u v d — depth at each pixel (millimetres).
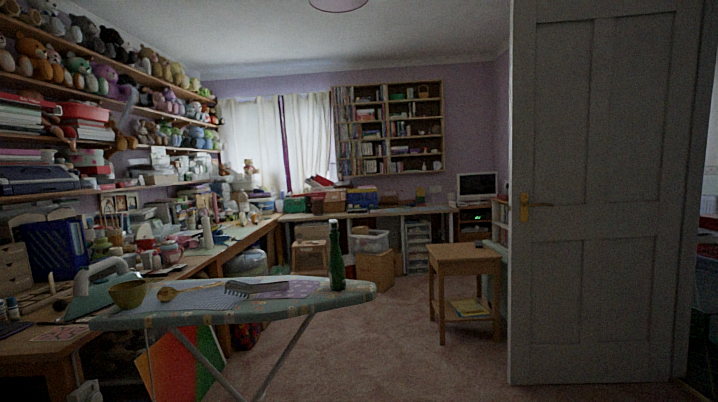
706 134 1725
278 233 3956
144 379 1626
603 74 1649
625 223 1758
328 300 1031
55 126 1918
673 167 1709
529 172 1728
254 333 2527
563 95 1680
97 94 2239
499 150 4029
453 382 1984
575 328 1867
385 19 2897
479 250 2429
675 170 1712
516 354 1884
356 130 4082
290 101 4084
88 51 2214
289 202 4131
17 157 1715
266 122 4145
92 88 2140
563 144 1717
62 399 1147
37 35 1928
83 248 1900
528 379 1905
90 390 1186
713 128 3582
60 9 2288
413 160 4259
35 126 1827
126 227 2462
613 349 1867
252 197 4006
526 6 1609
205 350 2138
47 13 1984
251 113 4130
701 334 2285
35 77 1845
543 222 1767
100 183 2244
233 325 2652
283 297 1067
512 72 1657
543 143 1718
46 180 1790
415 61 4068
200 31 2914
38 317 1378
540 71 1665
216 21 2739
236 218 3771
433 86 4116
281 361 1194
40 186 1757
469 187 3995
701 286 3126
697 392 1806
